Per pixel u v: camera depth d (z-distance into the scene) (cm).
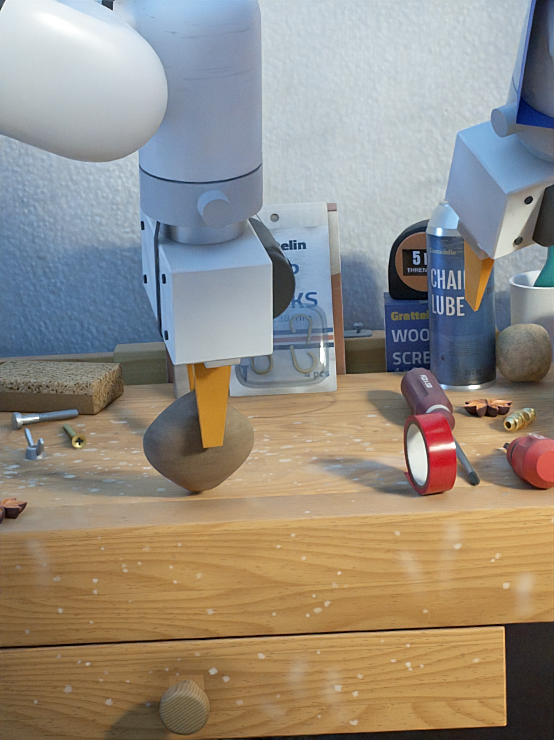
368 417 121.8
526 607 103.1
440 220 124.2
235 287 89.5
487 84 142.6
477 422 118.9
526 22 89.8
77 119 78.3
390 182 145.3
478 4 140.6
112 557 102.5
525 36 90.2
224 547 102.2
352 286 148.0
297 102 143.4
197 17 83.9
